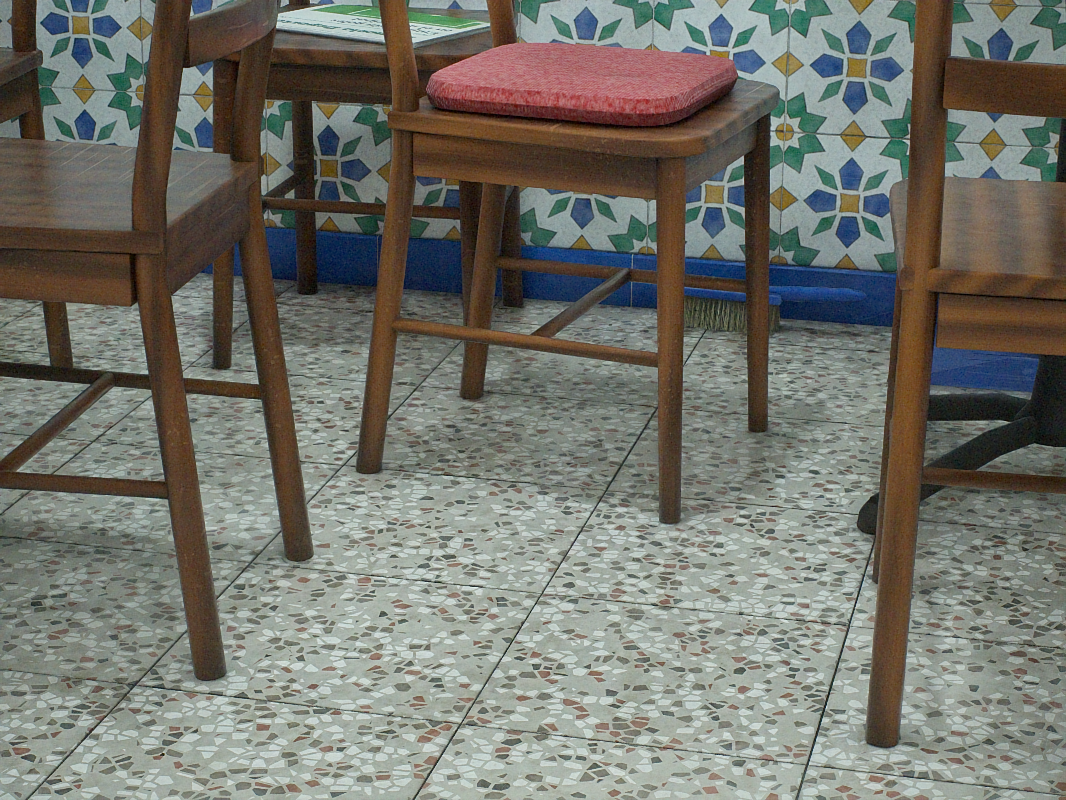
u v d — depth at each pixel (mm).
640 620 2544
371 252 3751
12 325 3543
